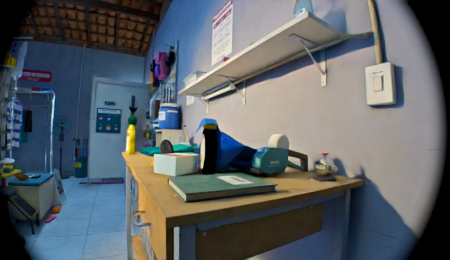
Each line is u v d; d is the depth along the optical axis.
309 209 0.547
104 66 4.587
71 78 4.231
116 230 1.846
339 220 0.569
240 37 1.214
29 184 1.700
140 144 3.947
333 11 0.674
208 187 0.385
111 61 4.666
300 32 0.613
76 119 4.279
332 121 0.680
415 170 0.450
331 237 0.651
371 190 0.551
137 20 4.045
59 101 4.106
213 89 1.338
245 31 1.169
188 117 1.977
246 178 0.485
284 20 0.893
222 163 0.611
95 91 3.548
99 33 4.180
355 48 0.608
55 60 4.056
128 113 3.850
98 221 2.009
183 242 0.315
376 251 0.514
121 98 3.792
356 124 0.605
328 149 0.689
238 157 0.700
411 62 0.462
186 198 0.345
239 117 1.188
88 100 4.410
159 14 3.763
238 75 1.071
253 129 1.067
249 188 0.396
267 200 0.366
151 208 0.479
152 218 0.466
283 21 0.898
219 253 0.403
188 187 0.381
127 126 3.836
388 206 0.504
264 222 0.464
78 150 4.038
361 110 0.592
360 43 0.592
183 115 2.117
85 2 3.078
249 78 1.118
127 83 3.850
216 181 0.441
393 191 0.497
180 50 2.327
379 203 0.527
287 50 0.749
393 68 0.500
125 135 3.814
